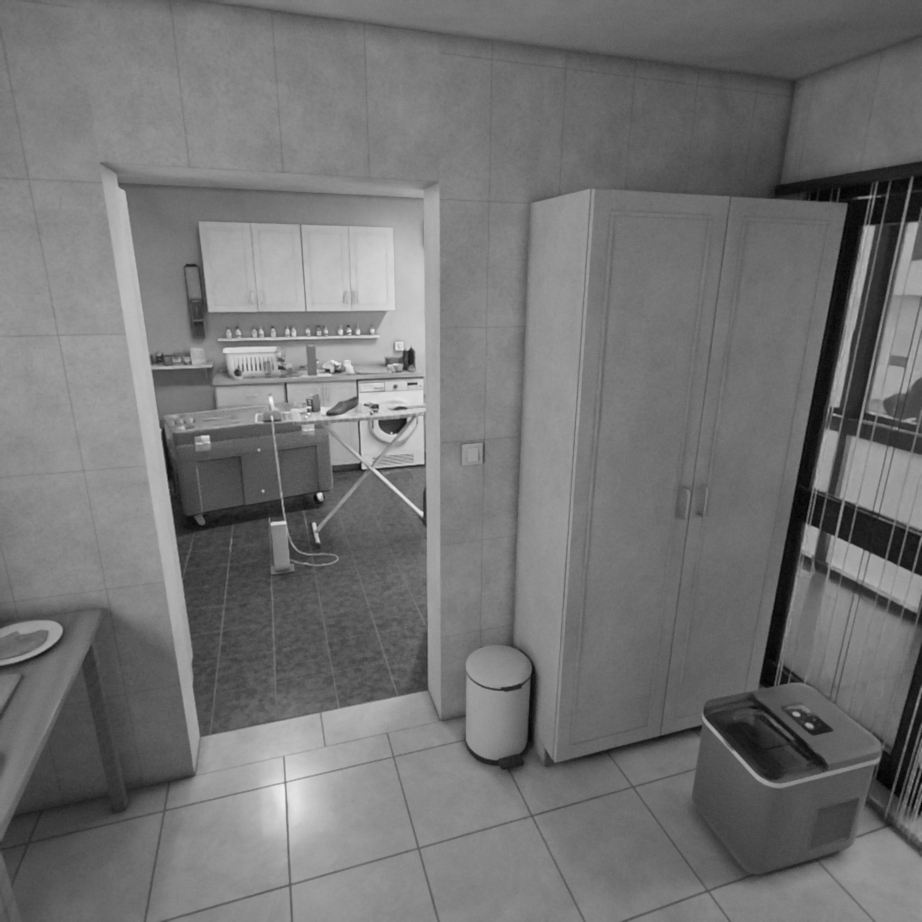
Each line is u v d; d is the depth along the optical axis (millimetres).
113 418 1773
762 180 2222
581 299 1706
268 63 1642
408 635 3057
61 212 1593
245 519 4463
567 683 2072
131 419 1789
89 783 2076
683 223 1707
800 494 2397
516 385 2149
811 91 2093
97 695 1905
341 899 1768
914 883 1832
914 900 1782
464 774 2213
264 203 5224
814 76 2077
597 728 2180
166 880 1818
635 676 2165
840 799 1812
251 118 1666
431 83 1782
